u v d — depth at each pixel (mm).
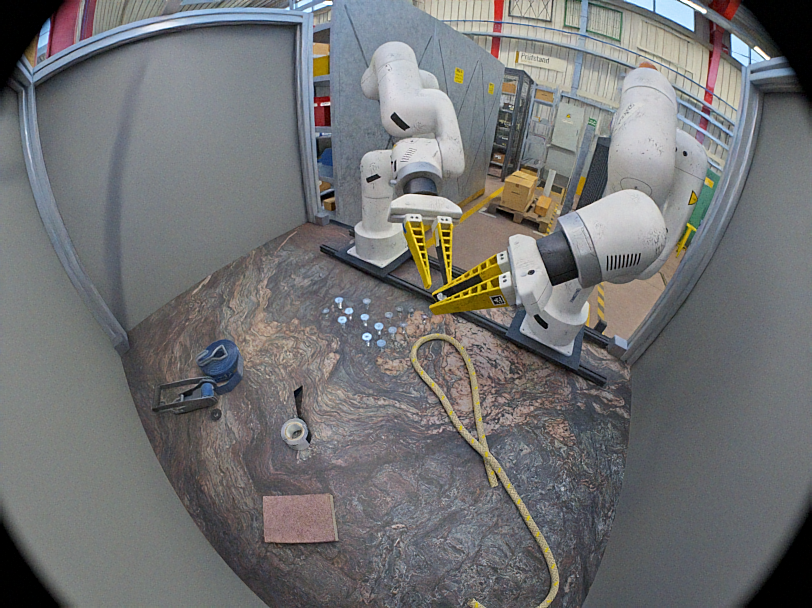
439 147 374
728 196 207
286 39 480
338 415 420
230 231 689
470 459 373
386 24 993
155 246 498
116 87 211
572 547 248
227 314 571
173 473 289
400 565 252
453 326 587
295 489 320
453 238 2629
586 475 336
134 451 239
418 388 469
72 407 142
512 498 317
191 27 256
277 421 399
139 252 462
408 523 299
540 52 3549
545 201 3143
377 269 686
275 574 218
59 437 90
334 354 513
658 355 402
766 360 107
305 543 262
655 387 366
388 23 997
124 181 354
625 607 101
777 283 103
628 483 294
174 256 559
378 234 669
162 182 445
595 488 315
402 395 457
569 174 4894
